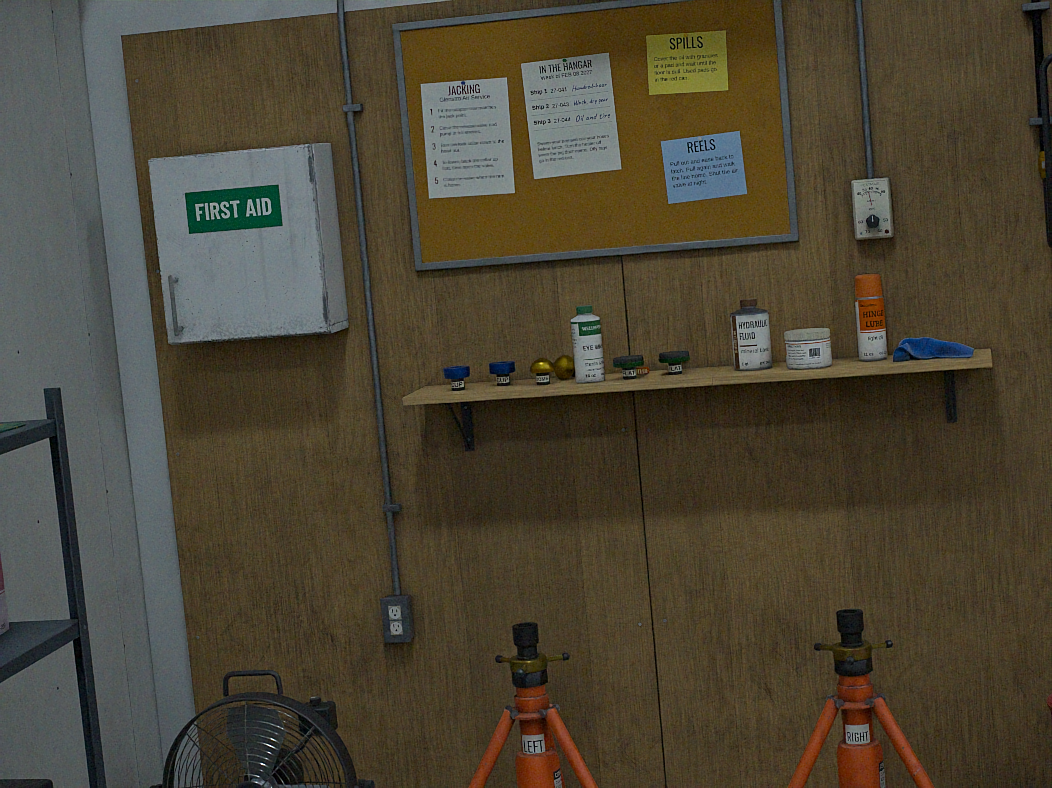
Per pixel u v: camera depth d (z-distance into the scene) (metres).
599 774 5.269
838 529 5.069
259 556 5.375
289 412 5.309
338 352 5.262
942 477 5.003
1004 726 5.050
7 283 4.831
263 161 5.060
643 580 5.182
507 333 5.170
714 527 5.129
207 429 5.359
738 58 4.959
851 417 5.028
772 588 5.120
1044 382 4.927
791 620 5.121
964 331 4.949
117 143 5.358
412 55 5.114
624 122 5.032
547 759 4.880
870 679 5.101
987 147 4.884
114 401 5.387
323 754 5.410
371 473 5.286
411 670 5.333
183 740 5.537
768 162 4.977
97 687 5.172
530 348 5.163
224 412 5.343
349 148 5.189
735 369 4.948
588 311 4.964
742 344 4.914
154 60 5.260
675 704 5.206
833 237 4.981
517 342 5.167
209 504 5.384
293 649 5.389
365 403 5.266
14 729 4.723
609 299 5.108
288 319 5.099
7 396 4.795
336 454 5.298
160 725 5.544
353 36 5.150
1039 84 4.804
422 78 5.117
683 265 5.061
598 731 5.255
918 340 4.842
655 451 5.134
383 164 5.177
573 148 5.064
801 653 5.126
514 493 5.219
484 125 5.100
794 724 5.153
